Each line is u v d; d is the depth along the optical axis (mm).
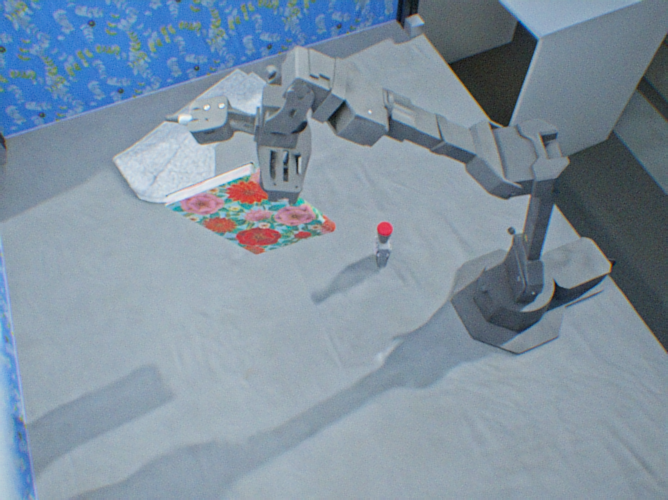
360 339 1057
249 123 651
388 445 958
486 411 982
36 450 969
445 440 959
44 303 1114
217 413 994
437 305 1087
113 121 1358
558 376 1009
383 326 1068
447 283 1110
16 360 1051
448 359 1032
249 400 1004
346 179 1248
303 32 1432
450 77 1400
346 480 931
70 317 1097
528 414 977
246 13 1325
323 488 926
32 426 990
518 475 927
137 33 1259
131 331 1078
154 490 931
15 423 952
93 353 1057
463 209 1198
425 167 1258
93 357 1053
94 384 1027
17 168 1293
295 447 961
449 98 1364
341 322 1075
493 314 1026
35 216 1222
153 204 1229
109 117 1365
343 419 982
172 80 1396
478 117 1330
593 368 1014
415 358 1035
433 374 1018
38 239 1191
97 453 964
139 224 1203
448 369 1022
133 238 1185
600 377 1006
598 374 1008
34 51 1199
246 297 1108
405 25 1478
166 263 1152
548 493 911
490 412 981
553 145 728
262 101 613
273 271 1135
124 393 1017
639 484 913
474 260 1124
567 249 1078
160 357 1050
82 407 1006
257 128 641
